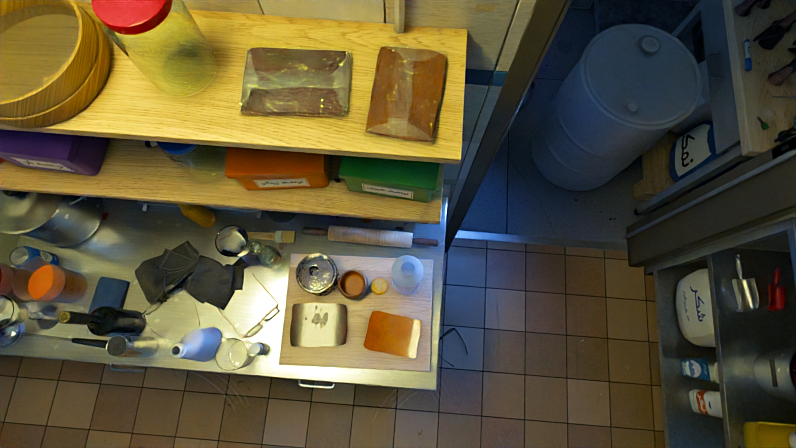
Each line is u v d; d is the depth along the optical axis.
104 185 1.028
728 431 1.663
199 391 2.157
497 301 2.277
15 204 1.253
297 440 2.104
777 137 1.587
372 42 0.735
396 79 0.703
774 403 1.687
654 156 2.347
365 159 0.931
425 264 1.409
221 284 1.387
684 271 2.221
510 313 2.261
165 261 1.417
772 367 1.572
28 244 1.440
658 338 2.158
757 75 1.651
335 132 0.693
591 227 2.380
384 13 0.729
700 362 1.983
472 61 0.824
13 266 1.421
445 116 0.701
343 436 2.109
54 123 0.690
